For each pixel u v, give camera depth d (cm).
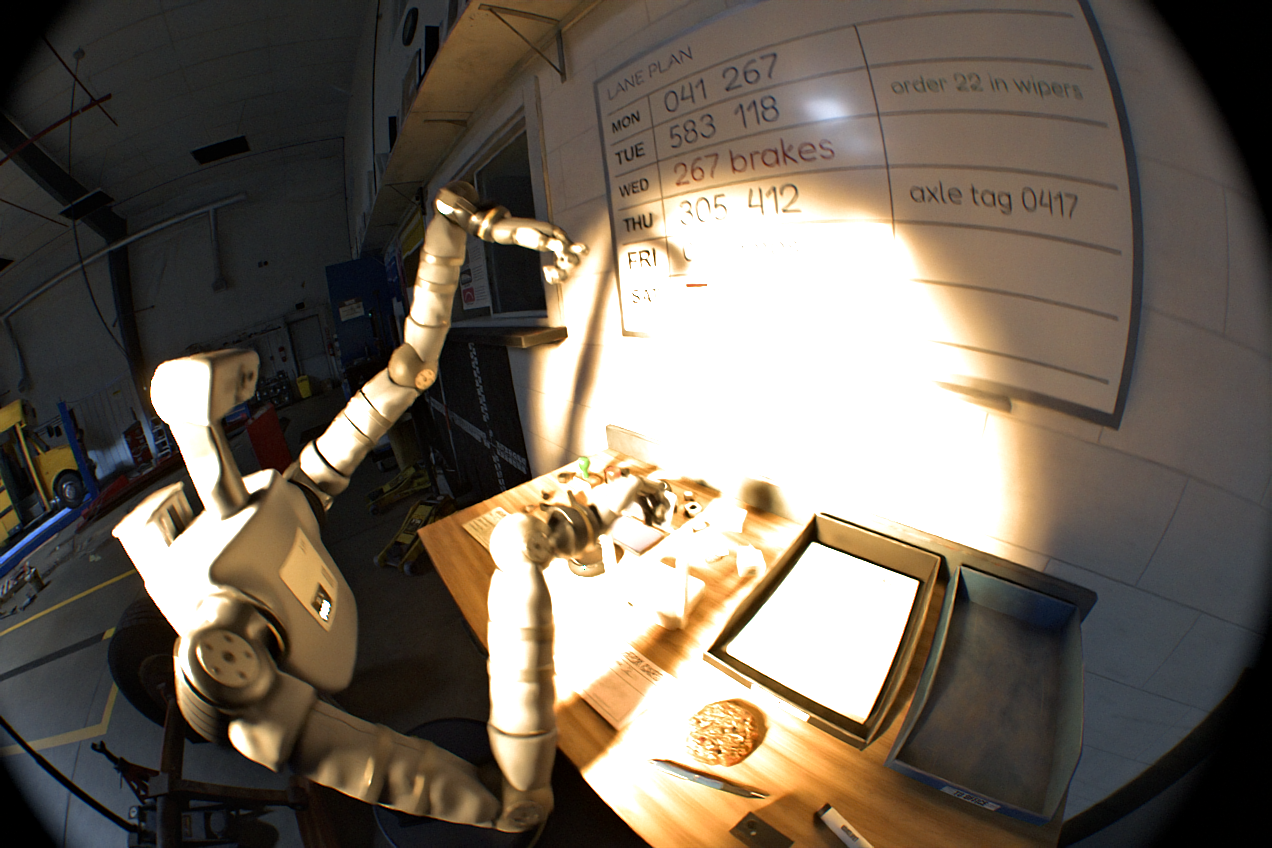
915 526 50.8
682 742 33.7
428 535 78.5
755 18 36.2
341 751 19.9
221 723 13.8
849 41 28.6
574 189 91.4
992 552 38.7
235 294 637.2
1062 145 13.4
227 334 637.7
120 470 436.7
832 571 52.7
